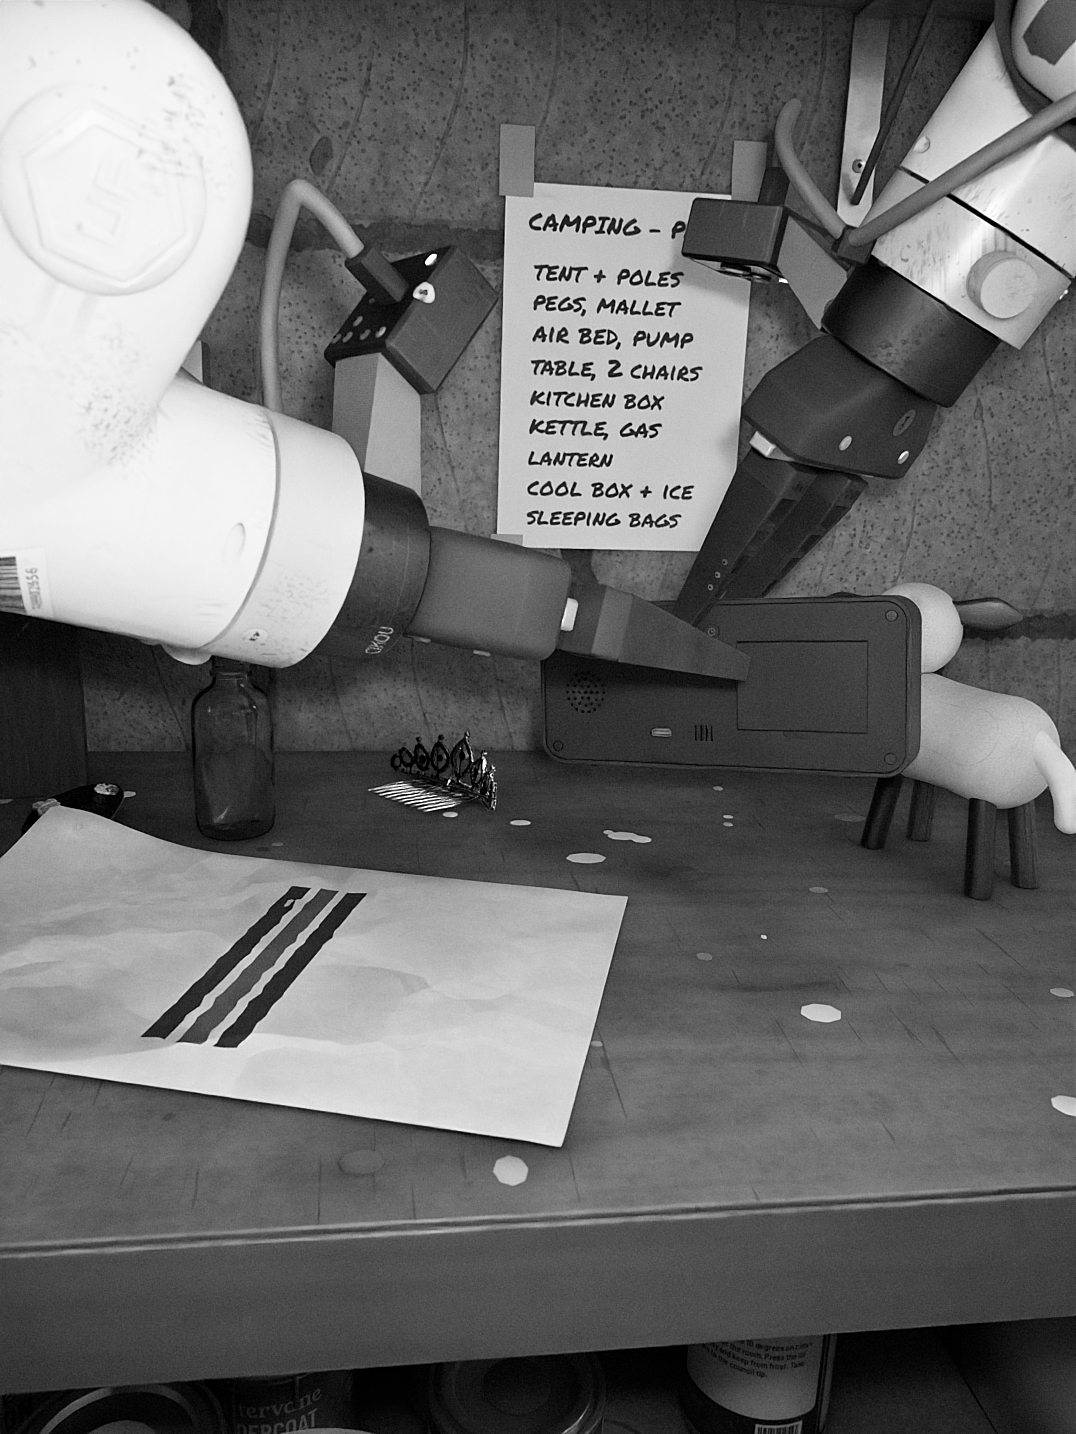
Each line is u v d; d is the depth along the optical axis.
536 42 0.632
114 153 0.224
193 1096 0.346
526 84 0.637
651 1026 0.396
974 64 0.378
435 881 0.509
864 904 0.506
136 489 0.281
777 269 0.447
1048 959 0.458
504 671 0.723
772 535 0.487
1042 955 0.461
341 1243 0.291
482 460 0.687
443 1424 0.599
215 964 0.427
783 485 0.428
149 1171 0.311
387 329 0.341
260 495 0.303
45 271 0.234
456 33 0.626
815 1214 0.308
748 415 0.414
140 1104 0.341
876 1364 0.792
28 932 0.447
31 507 0.268
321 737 0.719
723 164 0.661
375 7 0.618
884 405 0.417
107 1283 0.286
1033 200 0.369
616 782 0.667
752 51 0.647
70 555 0.279
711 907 0.497
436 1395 0.621
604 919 0.478
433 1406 0.610
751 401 0.413
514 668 0.723
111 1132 0.327
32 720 0.595
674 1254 0.305
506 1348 0.306
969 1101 0.358
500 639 0.346
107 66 0.219
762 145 0.660
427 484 0.687
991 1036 0.397
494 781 0.661
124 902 0.477
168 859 0.521
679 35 0.641
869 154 0.644
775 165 0.458
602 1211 0.302
